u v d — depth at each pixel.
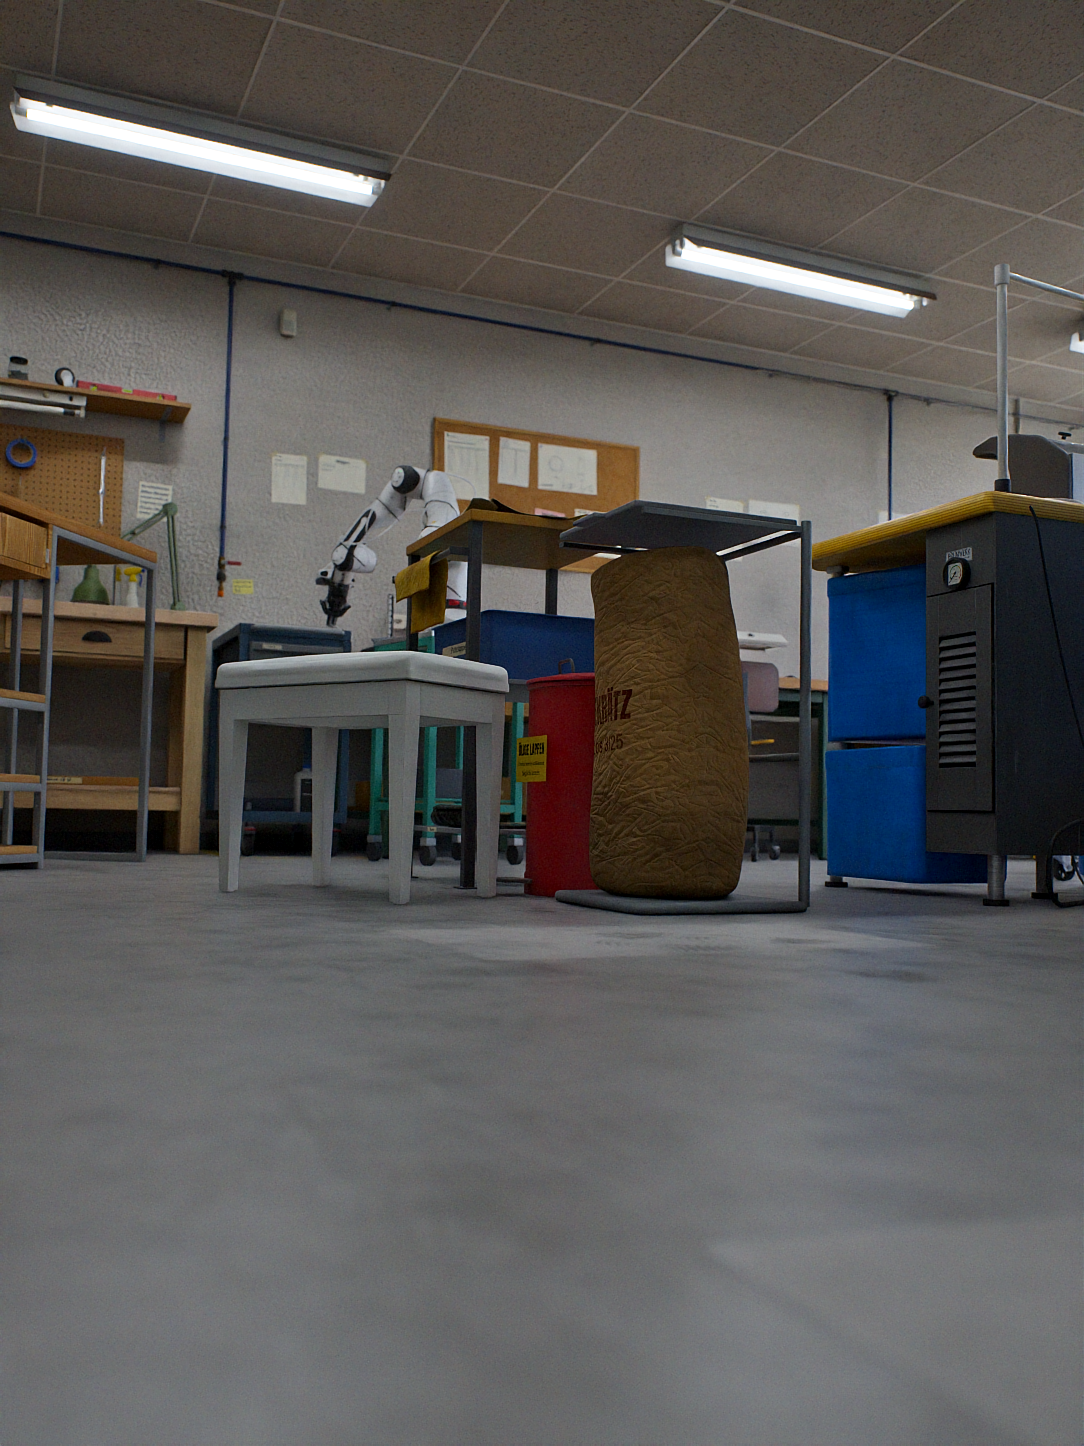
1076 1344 0.462
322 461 5.640
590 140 4.551
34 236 5.217
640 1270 0.529
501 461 5.963
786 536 2.596
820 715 5.568
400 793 2.506
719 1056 1.001
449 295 5.918
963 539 2.925
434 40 3.977
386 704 2.536
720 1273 0.528
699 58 4.045
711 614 2.526
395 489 4.660
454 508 4.564
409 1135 0.741
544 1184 0.649
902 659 3.299
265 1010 1.182
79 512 5.209
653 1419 0.399
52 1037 1.026
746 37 3.931
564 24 3.883
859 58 4.029
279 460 5.565
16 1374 0.422
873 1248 0.561
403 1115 0.788
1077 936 2.107
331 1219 0.587
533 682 2.915
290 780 5.514
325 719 2.772
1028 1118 0.813
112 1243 0.549
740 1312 0.487
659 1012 1.216
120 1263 0.526
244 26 3.925
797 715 6.403
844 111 4.332
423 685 2.554
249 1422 0.392
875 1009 1.262
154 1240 0.554
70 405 5.065
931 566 3.020
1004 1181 0.670
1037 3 3.739
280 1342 0.451
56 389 4.998
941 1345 0.459
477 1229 0.577
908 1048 1.052
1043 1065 0.990
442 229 5.273
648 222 5.174
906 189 4.858
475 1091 0.860
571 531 2.673
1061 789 2.869
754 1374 0.433
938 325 6.201
